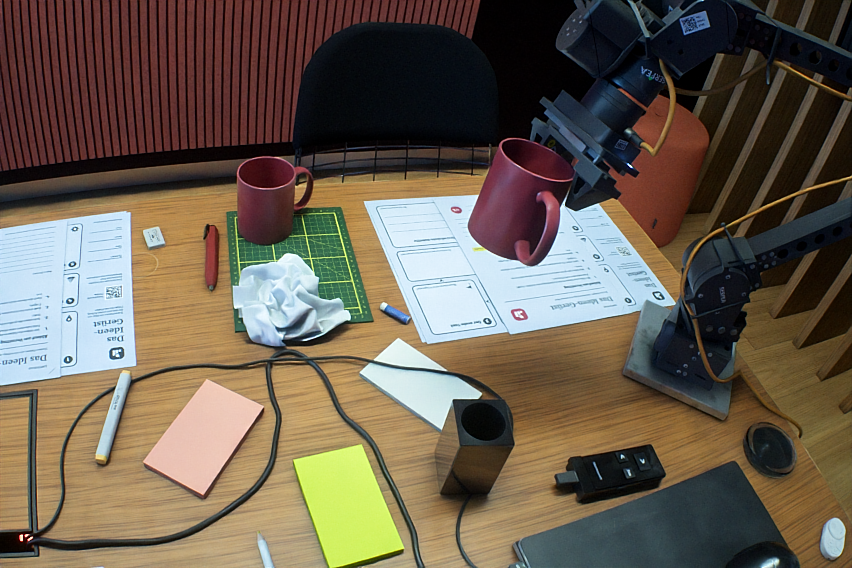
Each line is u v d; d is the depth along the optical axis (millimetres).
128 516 573
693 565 612
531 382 796
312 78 1189
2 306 722
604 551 615
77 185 2034
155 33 1669
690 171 2168
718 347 780
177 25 1684
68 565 517
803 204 2014
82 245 830
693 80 2488
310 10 1795
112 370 695
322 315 805
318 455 659
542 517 658
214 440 648
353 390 742
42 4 1456
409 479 668
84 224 862
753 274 712
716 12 494
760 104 2278
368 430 705
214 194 961
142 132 1877
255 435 674
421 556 605
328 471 647
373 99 1285
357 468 656
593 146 573
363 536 601
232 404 685
